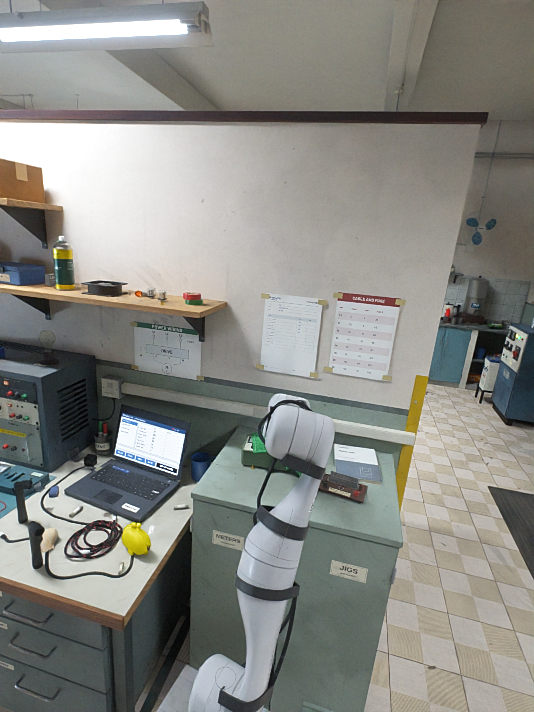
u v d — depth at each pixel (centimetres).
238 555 118.1
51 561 112.6
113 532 125.1
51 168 150.4
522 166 487.8
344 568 109.8
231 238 140.3
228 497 114.9
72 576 108.0
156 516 133.6
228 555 119.1
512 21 278.4
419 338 133.4
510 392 413.4
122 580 108.3
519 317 533.1
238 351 151.5
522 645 183.4
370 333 136.6
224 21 307.7
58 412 151.5
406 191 122.5
